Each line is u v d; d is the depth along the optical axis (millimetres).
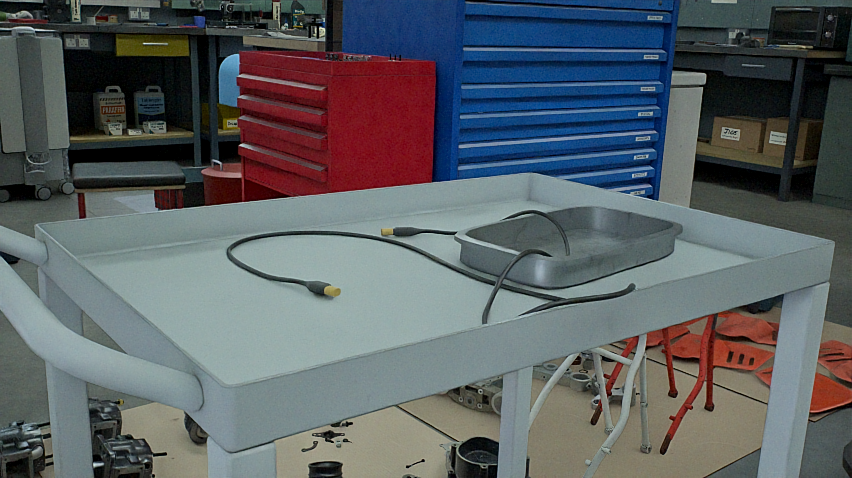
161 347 520
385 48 3087
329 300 698
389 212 1001
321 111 2633
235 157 6086
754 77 5202
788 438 841
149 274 751
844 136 4944
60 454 800
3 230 711
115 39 5154
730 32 6065
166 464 1910
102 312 617
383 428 2112
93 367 433
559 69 3120
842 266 3765
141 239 828
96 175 3041
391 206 1000
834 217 4775
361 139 2683
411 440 2057
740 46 5271
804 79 4999
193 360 478
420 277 770
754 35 5967
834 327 2962
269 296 703
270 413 464
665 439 2031
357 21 3212
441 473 1911
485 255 782
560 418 2200
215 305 677
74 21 5525
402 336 624
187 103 6205
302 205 928
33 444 1803
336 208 955
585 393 2356
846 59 5016
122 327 581
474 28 2841
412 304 696
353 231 929
